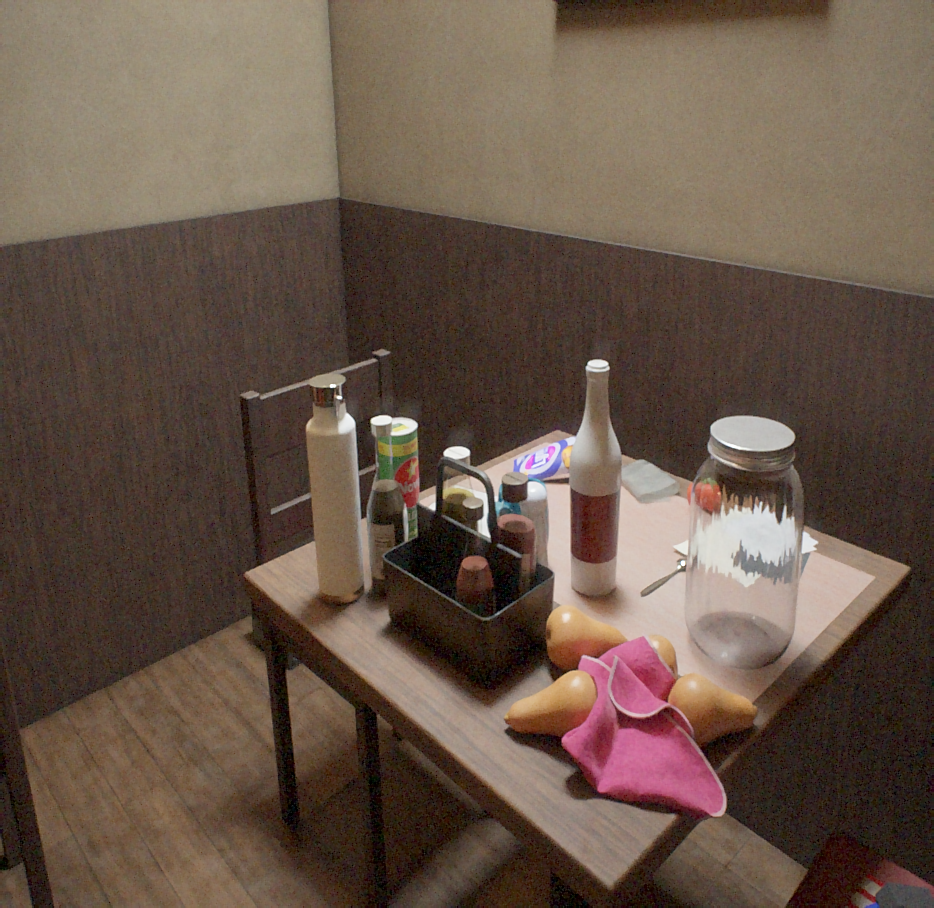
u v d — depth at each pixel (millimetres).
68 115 2182
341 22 2611
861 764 1749
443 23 2271
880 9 1452
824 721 1794
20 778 1570
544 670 1138
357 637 1214
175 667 2602
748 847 1960
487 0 2134
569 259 2078
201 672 2577
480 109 2230
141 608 2560
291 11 2565
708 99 1729
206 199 2485
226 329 2589
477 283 2351
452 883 1891
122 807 2109
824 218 1597
